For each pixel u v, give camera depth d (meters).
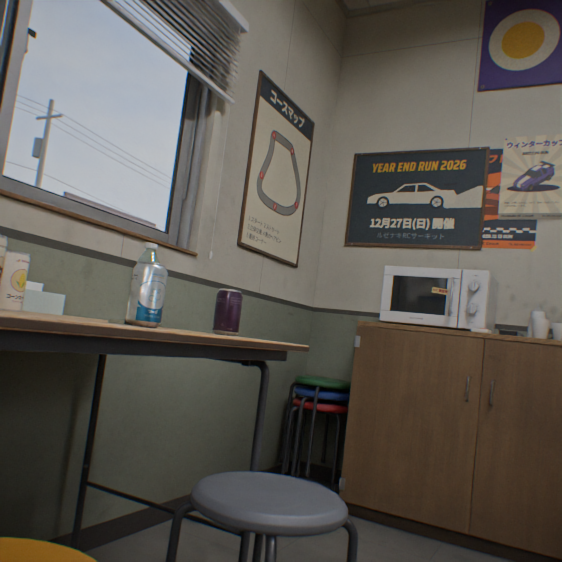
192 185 2.139
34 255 1.480
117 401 1.790
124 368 1.809
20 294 0.960
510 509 2.073
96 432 1.717
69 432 1.623
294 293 2.893
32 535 1.530
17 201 1.425
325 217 3.159
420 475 2.241
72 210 1.682
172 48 1.857
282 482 1.099
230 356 1.138
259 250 2.512
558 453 2.026
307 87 2.878
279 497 0.993
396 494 2.275
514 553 2.085
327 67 3.086
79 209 1.705
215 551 1.829
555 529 1.997
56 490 1.594
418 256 2.877
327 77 3.094
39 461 1.535
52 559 0.638
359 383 2.414
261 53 2.450
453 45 2.950
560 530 1.990
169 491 2.060
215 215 2.083
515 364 2.135
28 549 0.657
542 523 2.019
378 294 2.948
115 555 1.703
